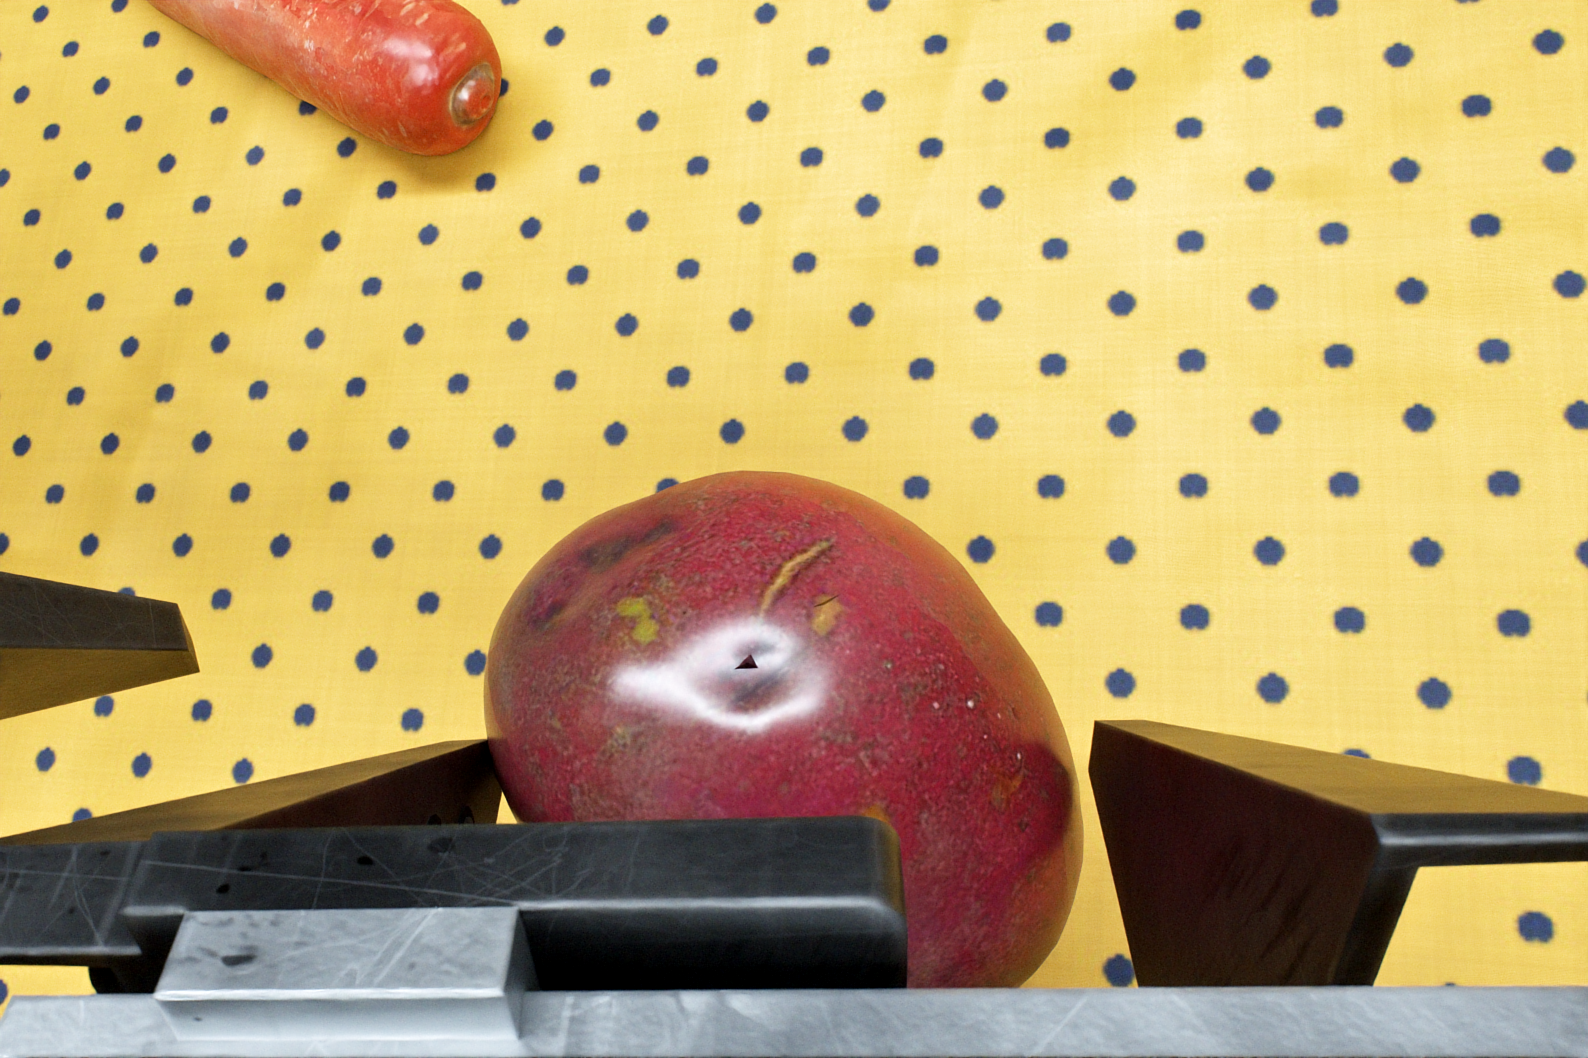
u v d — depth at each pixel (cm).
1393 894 9.4
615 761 16.9
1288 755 13.3
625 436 33.4
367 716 33.3
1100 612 29.2
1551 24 29.9
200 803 12.9
